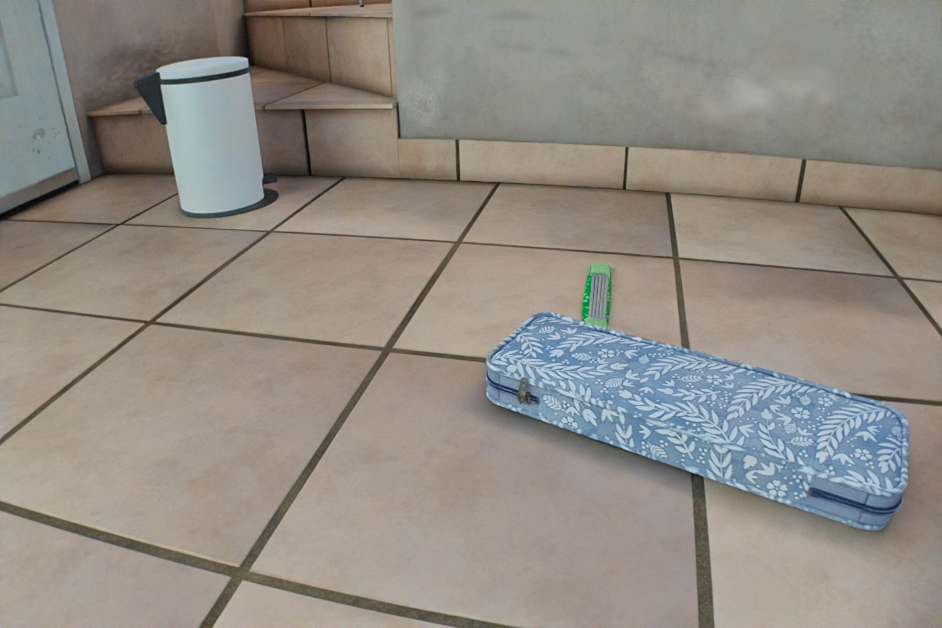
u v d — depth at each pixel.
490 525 0.511
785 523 0.495
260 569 0.473
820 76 1.094
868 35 1.041
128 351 0.766
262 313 0.846
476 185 1.317
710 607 0.432
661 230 1.072
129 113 1.443
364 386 0.694
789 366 0.697
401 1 1.216
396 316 0.828
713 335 0.763
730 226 1.086
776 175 1.186
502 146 1.294
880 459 0.490
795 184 1.184
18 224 1.236
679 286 0.887
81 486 0.552
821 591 0.433
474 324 0.804
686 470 0.556
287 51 1.814
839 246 1.002
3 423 0.636
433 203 1.222
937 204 1.128
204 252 1.045
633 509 0.520
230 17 1.997
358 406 0.659
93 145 1.509
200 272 0.973
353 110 1.332
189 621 0.429
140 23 1.606
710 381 0.601
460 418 0.637
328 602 0.447
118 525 0.510
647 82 1.179
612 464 0.570
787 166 1.173
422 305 0.853
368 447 0.601
